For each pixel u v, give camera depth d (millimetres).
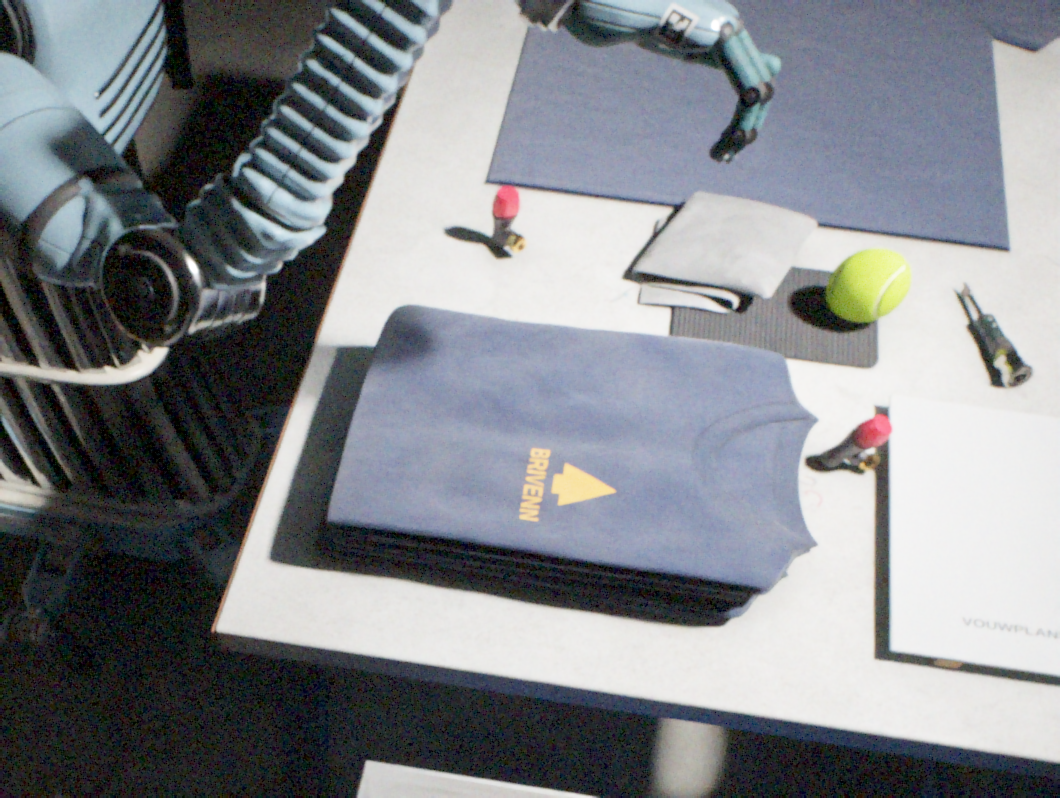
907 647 772
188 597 1742
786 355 923
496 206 940
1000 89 1123
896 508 833
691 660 779
